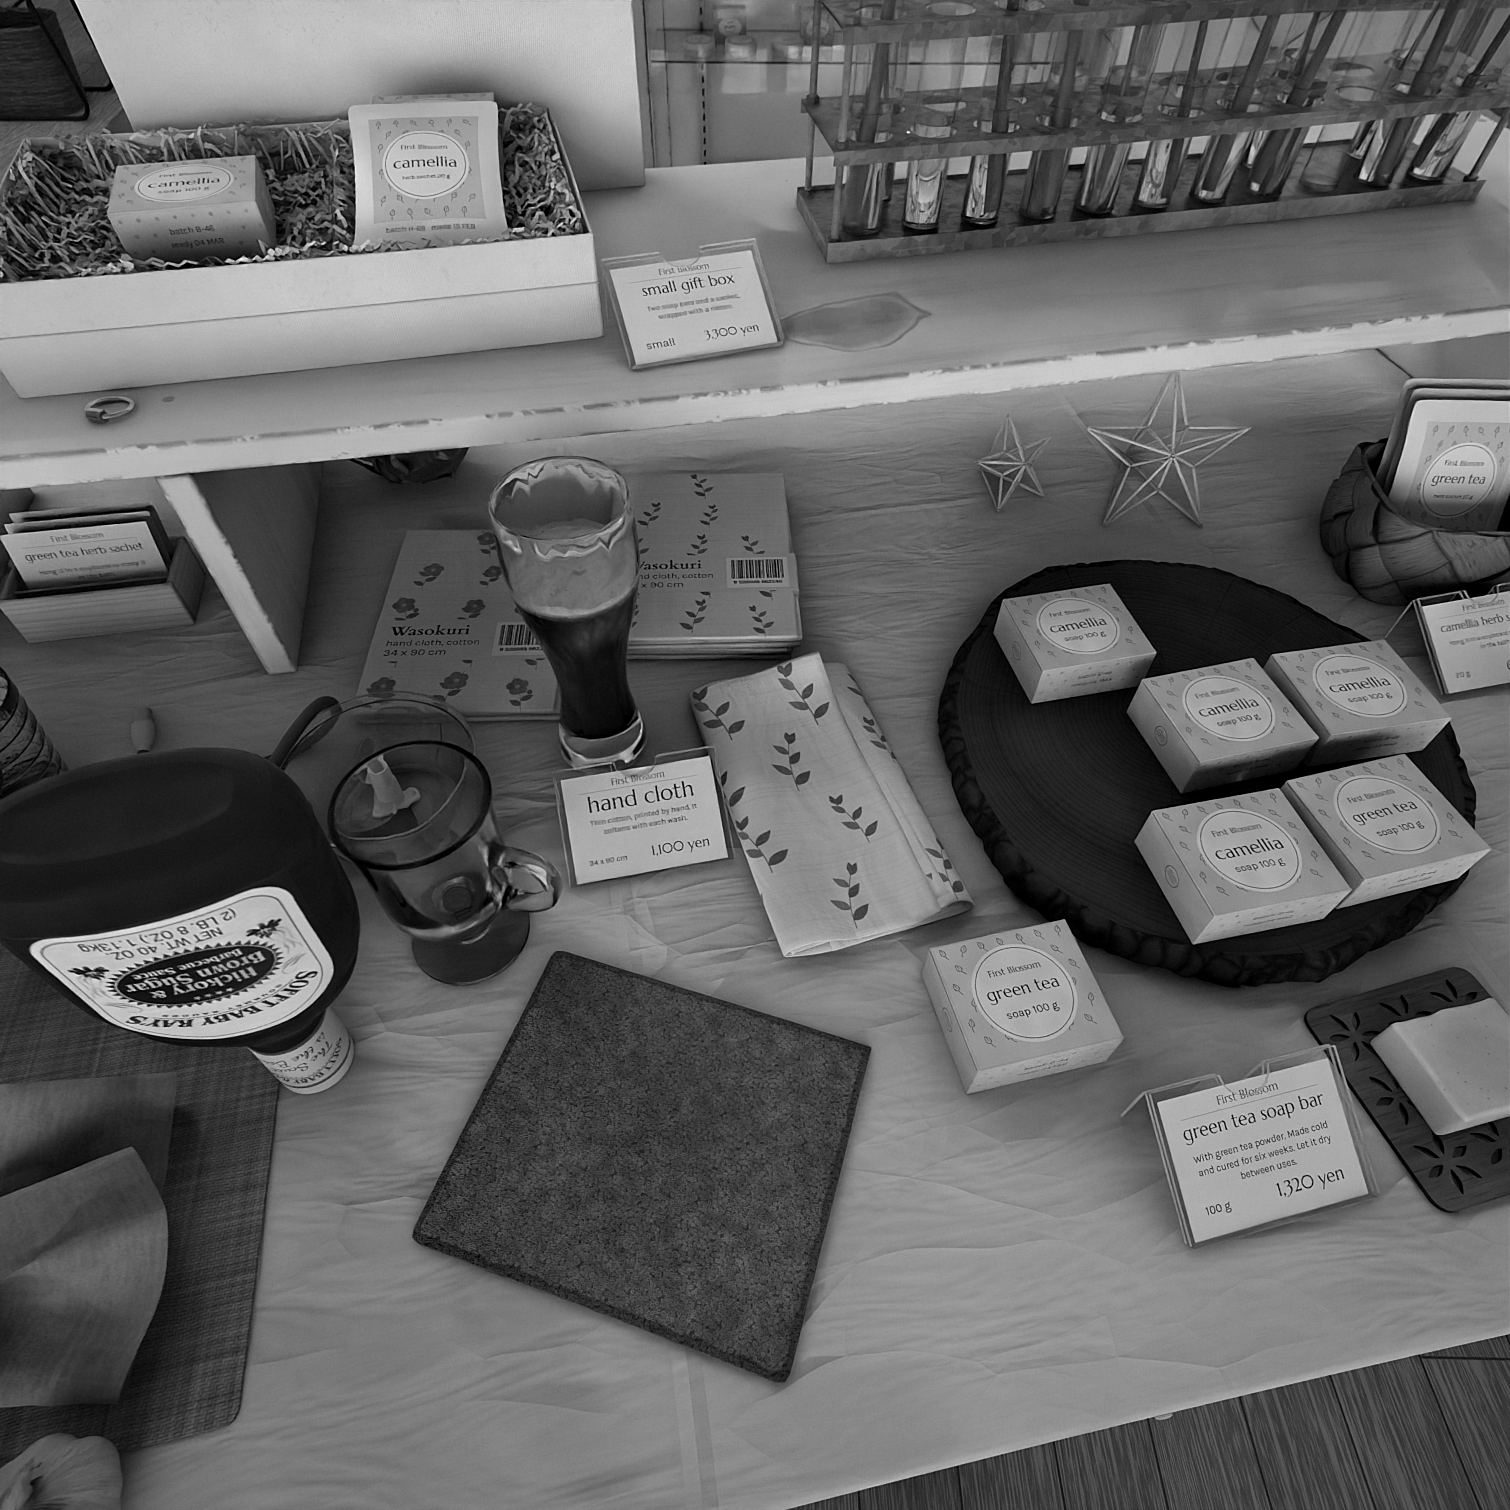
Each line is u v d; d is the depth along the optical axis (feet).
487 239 1.933
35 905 1.086
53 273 1.827
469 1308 1.508
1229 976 1.806
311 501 2.697
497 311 2.024
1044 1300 1.521
